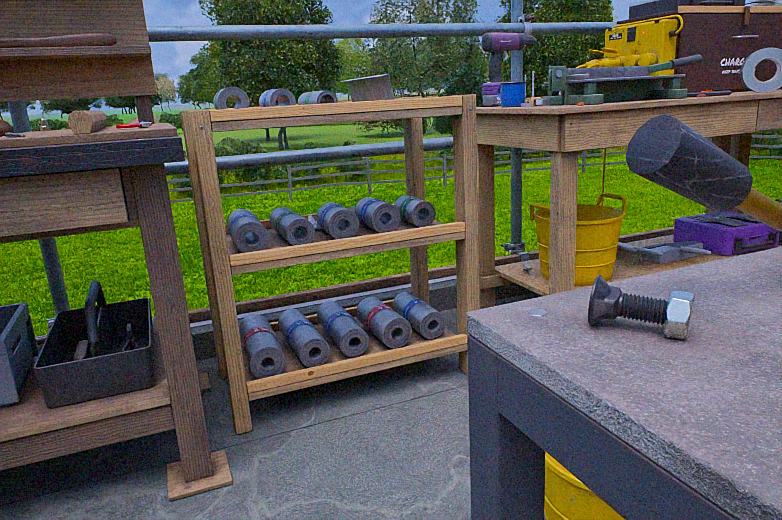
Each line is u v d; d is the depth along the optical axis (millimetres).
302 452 1575
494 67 2132
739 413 195
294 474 1485
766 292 303
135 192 1254
